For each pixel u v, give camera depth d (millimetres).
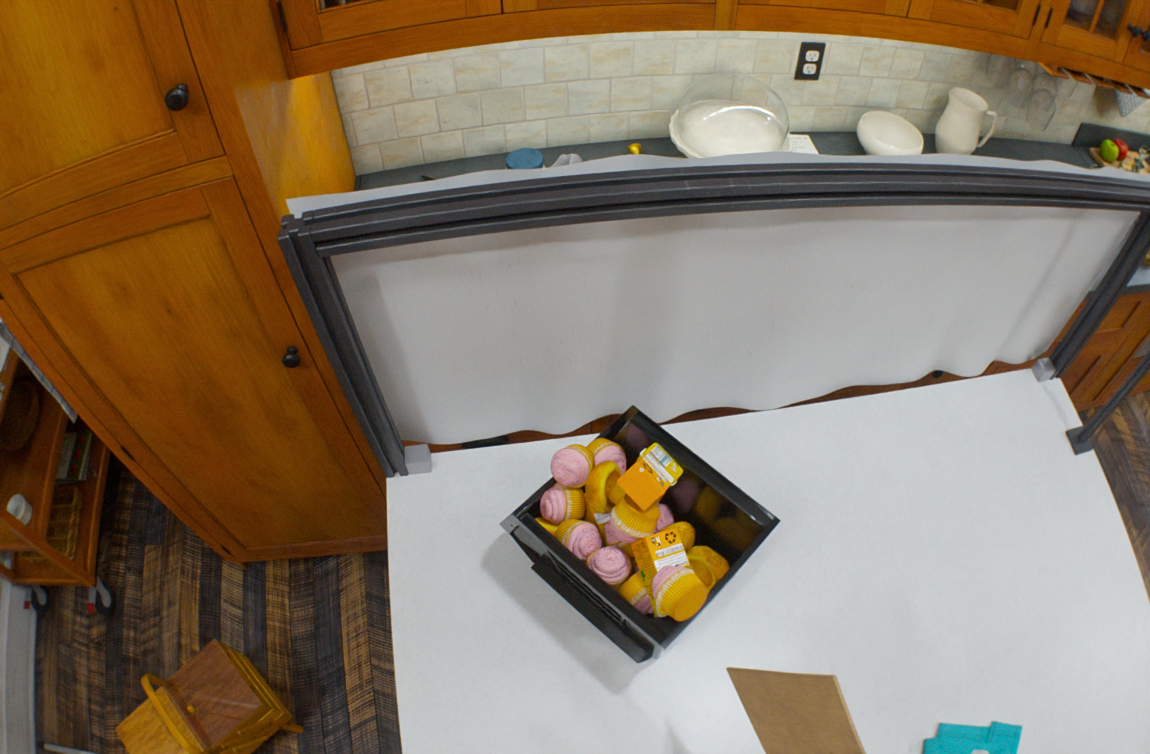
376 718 1676
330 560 1951
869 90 1596
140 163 756
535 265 864
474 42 1033
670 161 761
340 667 1757
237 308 1034
